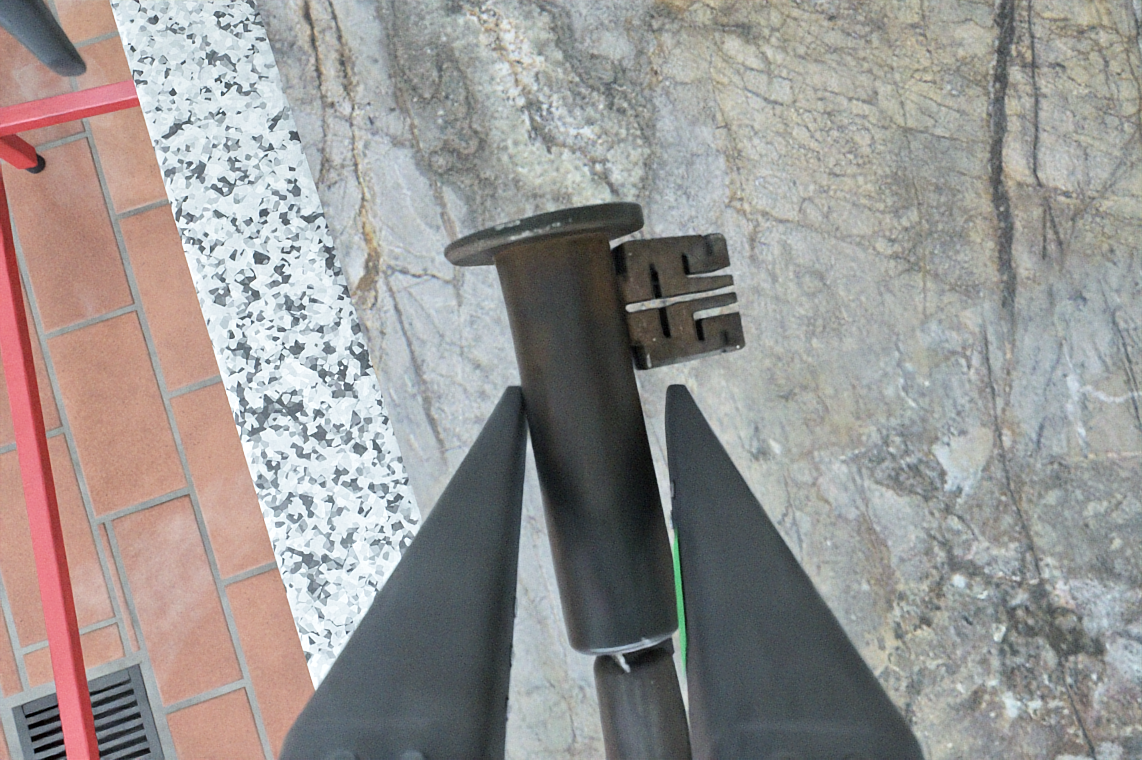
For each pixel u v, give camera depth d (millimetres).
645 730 169
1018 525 272
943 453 275
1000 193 286
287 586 272
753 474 274
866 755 109
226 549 1156
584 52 291
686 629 140
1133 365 279
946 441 275
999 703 265
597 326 164
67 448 1171
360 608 271
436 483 272
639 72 290
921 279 282
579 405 163
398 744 112
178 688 1132
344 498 275
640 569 165
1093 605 269
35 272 1201
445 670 121
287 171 288
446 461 273
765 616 128
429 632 127
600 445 163
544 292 163
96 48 1244
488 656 125
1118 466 275
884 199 286
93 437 1173
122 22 295
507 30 292
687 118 288
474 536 143
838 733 112
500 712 128
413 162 285
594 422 163
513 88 289
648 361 172
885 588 269
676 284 173
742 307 280
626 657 169
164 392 1184
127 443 1172
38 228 1209
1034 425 276
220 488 1166
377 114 287
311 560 272
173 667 1136
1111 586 270
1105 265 283
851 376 278
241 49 294
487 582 135
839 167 287
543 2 293
